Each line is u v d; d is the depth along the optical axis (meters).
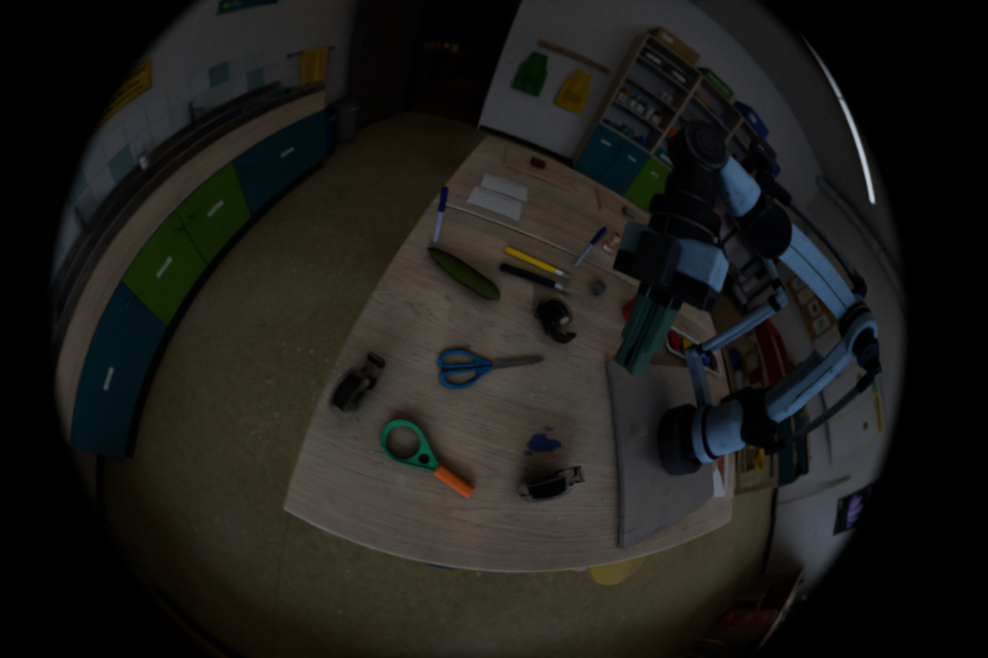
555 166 0.920
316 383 0.828
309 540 0.523
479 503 0.295
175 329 0.643
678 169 0.137
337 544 0.553
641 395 0.438
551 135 2.444
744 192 0.109
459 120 2.637
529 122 2.371
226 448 0.563
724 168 0.111
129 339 0.306
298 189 1.312
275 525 0.500
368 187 1.463
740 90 0.821
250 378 0.736
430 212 0.560
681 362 0.553
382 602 0.464
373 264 1.165
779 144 0.942
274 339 0.847
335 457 0.276
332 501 0.243
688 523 0.318
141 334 0.383
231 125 0.516
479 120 2.475
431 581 0.565
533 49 1.562
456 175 0.681
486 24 7.296
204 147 0.440
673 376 0.493
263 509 0.514
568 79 1.746
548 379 0.423
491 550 0.260
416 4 1.051
